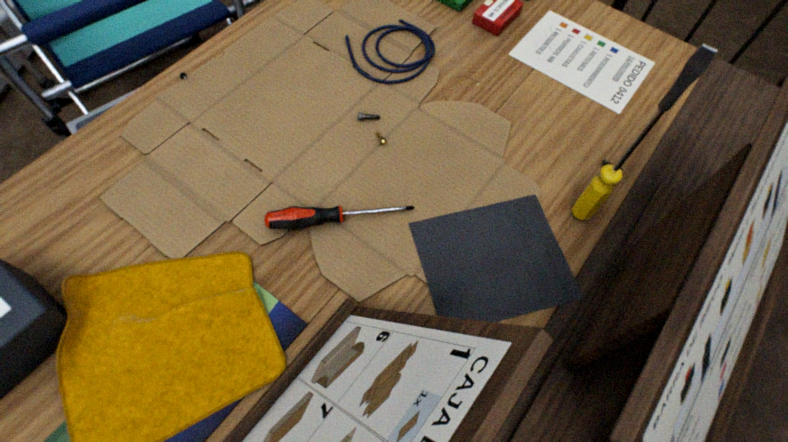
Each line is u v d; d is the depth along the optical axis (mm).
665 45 853
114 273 606
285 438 426
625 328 422
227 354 561
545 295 615
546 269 632
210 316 576
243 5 1248
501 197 682
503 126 745
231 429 527
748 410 556
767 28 2063
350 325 534
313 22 843
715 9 2112
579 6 896
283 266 622
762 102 795
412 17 859
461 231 652
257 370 553
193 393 539
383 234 646
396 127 736
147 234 633
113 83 1772
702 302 309
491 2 855
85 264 613
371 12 861
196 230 639
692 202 489
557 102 777
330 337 552
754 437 542
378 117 737
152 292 595
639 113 773
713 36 2025
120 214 646
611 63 825
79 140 706
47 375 547
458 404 287
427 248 637
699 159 732
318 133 725
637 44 852
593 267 637
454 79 793
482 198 680
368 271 620
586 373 558
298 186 678
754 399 562
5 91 1712
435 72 795
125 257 620
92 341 565
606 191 601
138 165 688
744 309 490
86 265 612
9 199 654
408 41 829
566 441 522
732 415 553
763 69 1939
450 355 336
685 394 345
